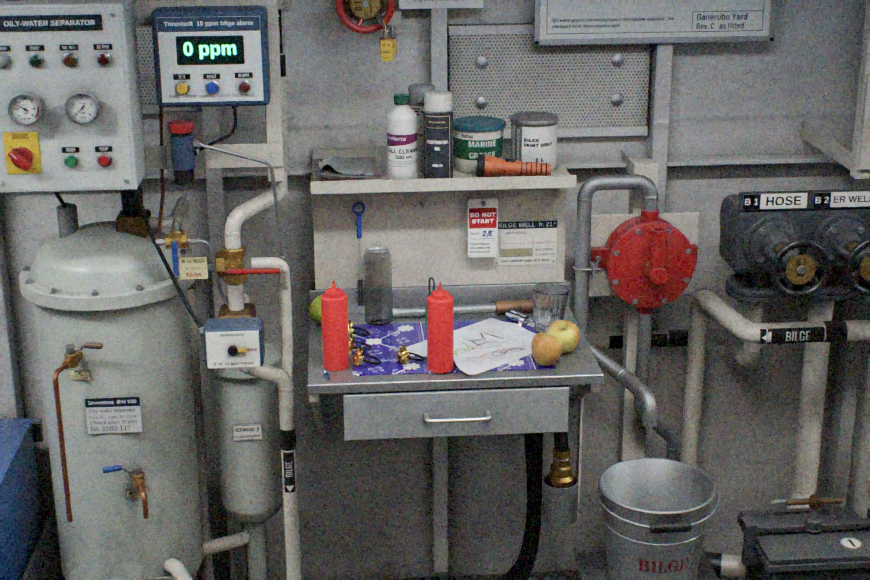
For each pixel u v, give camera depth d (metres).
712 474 3.638
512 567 3.554
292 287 3.373
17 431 3.219
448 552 3.648
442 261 3.092
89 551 3.032
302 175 3.284
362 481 3.559
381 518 3.599
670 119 3.315
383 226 3.054
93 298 2.803
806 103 3.330
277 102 2.790
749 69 3.291
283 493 3.030
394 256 3.079
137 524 3.010
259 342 2.769
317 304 3.015
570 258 3.408
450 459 3.560
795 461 3.320
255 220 3.310
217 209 3.221
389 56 2.854
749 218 3.020
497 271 3.110
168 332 2.941
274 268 2.856
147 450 2.970
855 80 3.322
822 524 3.015
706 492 3.019
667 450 3.297
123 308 2.851
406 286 3.104
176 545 3.087
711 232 3.417
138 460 2.966
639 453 3.303
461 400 2.751
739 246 3.044
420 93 2.949
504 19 3.203
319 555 3.619
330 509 3.578
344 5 3.065
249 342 2.764
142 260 2.870
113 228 2.946
